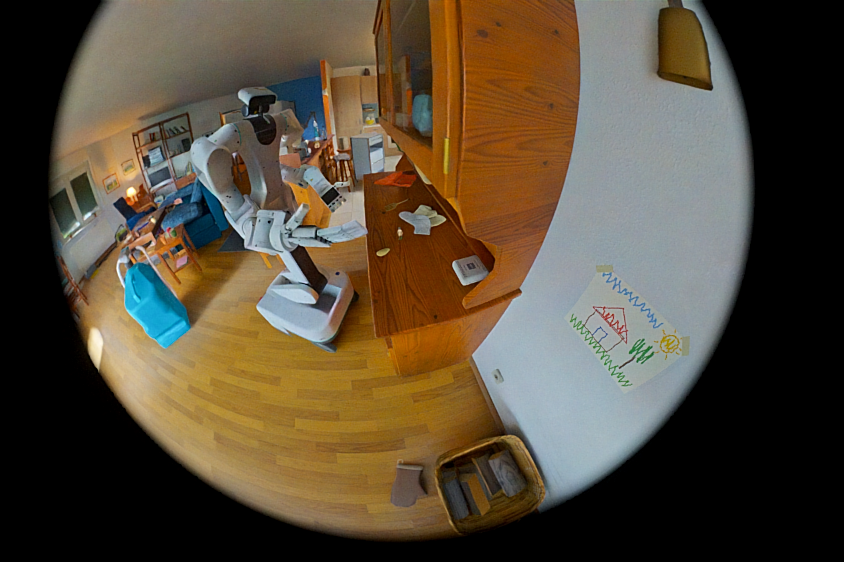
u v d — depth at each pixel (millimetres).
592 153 269
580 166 306
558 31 193
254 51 1828
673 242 89
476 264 582
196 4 432
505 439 278
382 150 3471
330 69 3981
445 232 805
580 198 313
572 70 229
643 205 159
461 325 517
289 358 832
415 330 424
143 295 405
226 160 427
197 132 3319
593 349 199
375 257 686
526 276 472
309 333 775
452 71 211
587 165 287
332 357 899
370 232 827
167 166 2498
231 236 1986
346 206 2757
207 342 694
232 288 1266
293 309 881
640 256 155
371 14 1608
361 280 1547
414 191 1184
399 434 458
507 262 402
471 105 231
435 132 288
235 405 376
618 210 215
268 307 859
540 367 349
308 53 2653
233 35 1166
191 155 360
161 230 1584
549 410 224
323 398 627
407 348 528
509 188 303
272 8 1012
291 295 913
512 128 256
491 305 464
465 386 701
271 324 952
